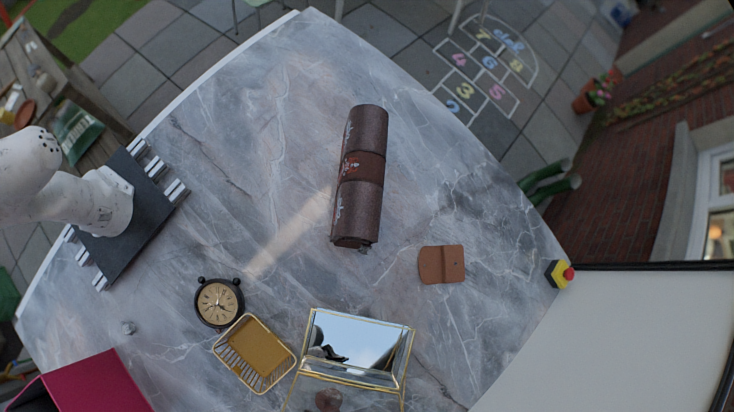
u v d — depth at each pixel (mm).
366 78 710
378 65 712
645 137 886
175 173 699
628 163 973
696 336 205
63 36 1676
